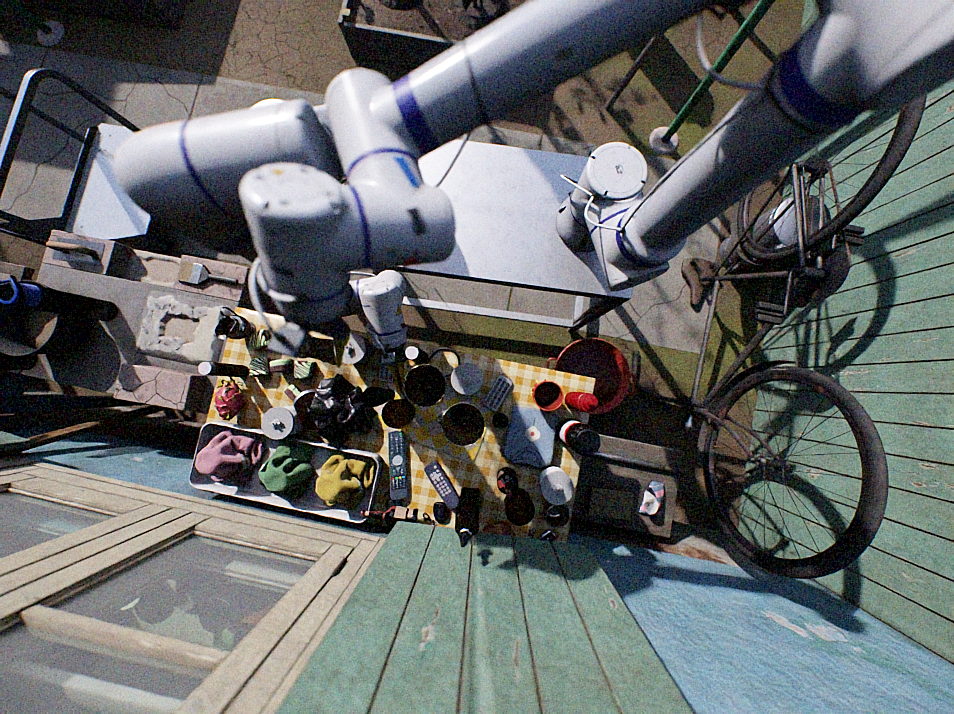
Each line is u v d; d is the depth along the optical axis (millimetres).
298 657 531
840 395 965
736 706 634
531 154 1144
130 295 1143
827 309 1483
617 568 1108
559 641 564
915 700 737
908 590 1029
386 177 404
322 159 438
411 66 1939
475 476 1049
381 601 607
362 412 1050
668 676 517
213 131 392
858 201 1017
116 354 1127
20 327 1095
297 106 400
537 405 971
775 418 1639
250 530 856
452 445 1053
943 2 264
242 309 1090
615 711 447
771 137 427
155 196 410
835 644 904
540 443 1021
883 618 1076
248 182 331
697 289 1819
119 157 396
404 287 1026
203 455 949
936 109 1202
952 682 825
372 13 1805
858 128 1493
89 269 1150
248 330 1036
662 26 368
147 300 1134
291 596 659
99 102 1366
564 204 1077
